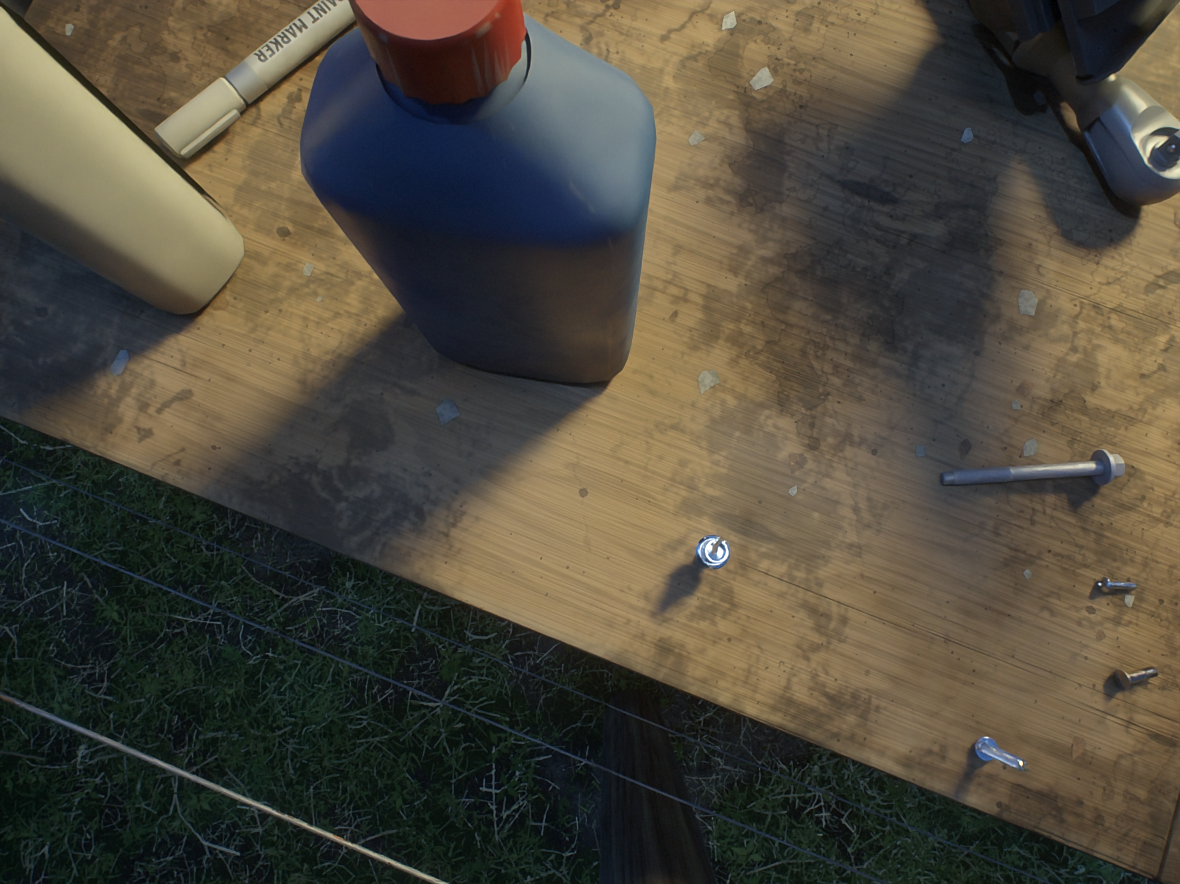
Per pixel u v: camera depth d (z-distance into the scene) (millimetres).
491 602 374
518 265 238
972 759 366
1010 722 368
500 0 161
